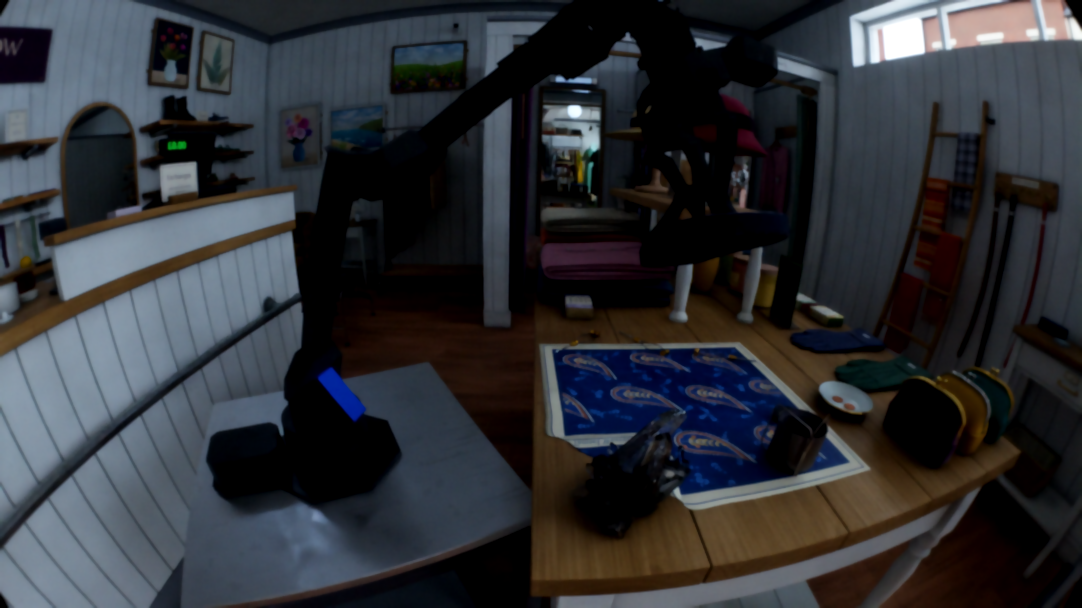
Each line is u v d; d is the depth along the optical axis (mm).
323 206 381
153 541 605
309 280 414
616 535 318
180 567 671
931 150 1356
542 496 367
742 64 279
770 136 3173
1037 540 492
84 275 495
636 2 265
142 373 692
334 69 3277
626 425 483
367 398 686
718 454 420
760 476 376
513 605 887
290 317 1474
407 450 559
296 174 3632
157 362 751
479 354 2387
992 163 989
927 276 1555
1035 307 802
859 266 2179
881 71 1661
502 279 2689
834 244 2452
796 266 777
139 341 688
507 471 530
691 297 1002
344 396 500
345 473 484
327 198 362
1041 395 722
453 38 3220
